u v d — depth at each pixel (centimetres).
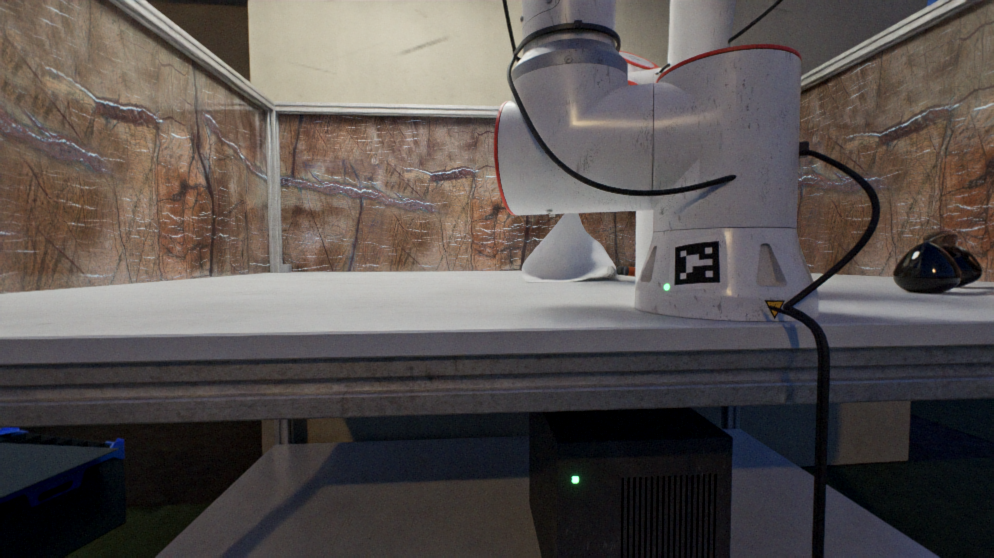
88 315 36.9
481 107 141.2
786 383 31.9
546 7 38.0
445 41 148.4
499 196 146.0
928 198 88.6
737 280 32.3
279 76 143.5
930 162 88.2
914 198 91.4
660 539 70.9
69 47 70.3
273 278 101.3
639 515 70.4
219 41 214.6
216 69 106.7
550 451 75.3
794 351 31.7
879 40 96.7
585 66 36.6
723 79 33.1
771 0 159.6
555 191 39.5
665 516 70.8
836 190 111.0
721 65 33.1
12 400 28.6
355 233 143.2
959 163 82.9
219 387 29.9
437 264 145.6
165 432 206.8
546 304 44.0
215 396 29.3
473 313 37.2
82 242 72.4
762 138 32.7
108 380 28.4
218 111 111.5
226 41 215.0
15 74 62.0
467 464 125.3
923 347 32.5
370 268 144.1
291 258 142.1
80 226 72.1
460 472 120.6
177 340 27.6
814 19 161.7
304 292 60.3
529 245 147.5
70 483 127.7
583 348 29.6
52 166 67.3
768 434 168.0
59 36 68.6
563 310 39.0
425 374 29.9
